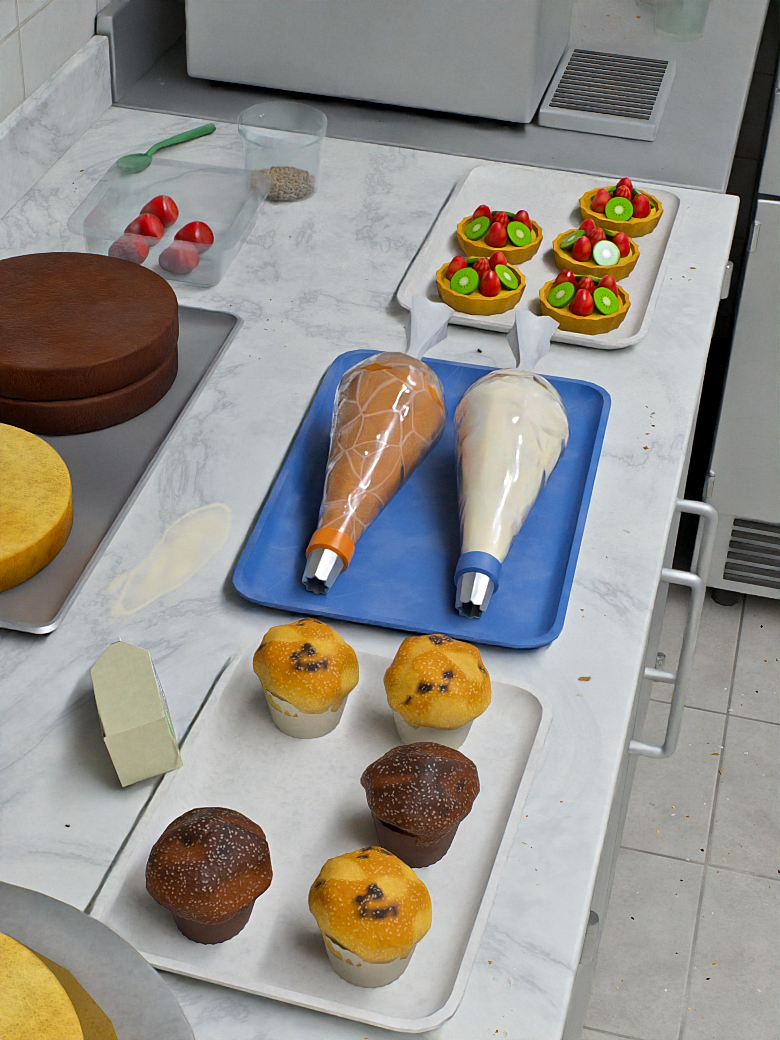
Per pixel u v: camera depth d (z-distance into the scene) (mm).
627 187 1767
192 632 1252
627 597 1303
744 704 2565
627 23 2246
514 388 1354
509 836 1081
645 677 1698
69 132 1872
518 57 1905
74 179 1825
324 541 1287
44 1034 791
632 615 1287
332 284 1667
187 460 1424
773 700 2574
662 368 1568
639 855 2318
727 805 2399
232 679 1189
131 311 1482
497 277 1616
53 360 1416
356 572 1310
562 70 2058
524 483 1322
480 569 1269
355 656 1154
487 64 1918
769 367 2401
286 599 1281
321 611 1248
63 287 1508
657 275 1669
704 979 2158
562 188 1839
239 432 1459
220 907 993
